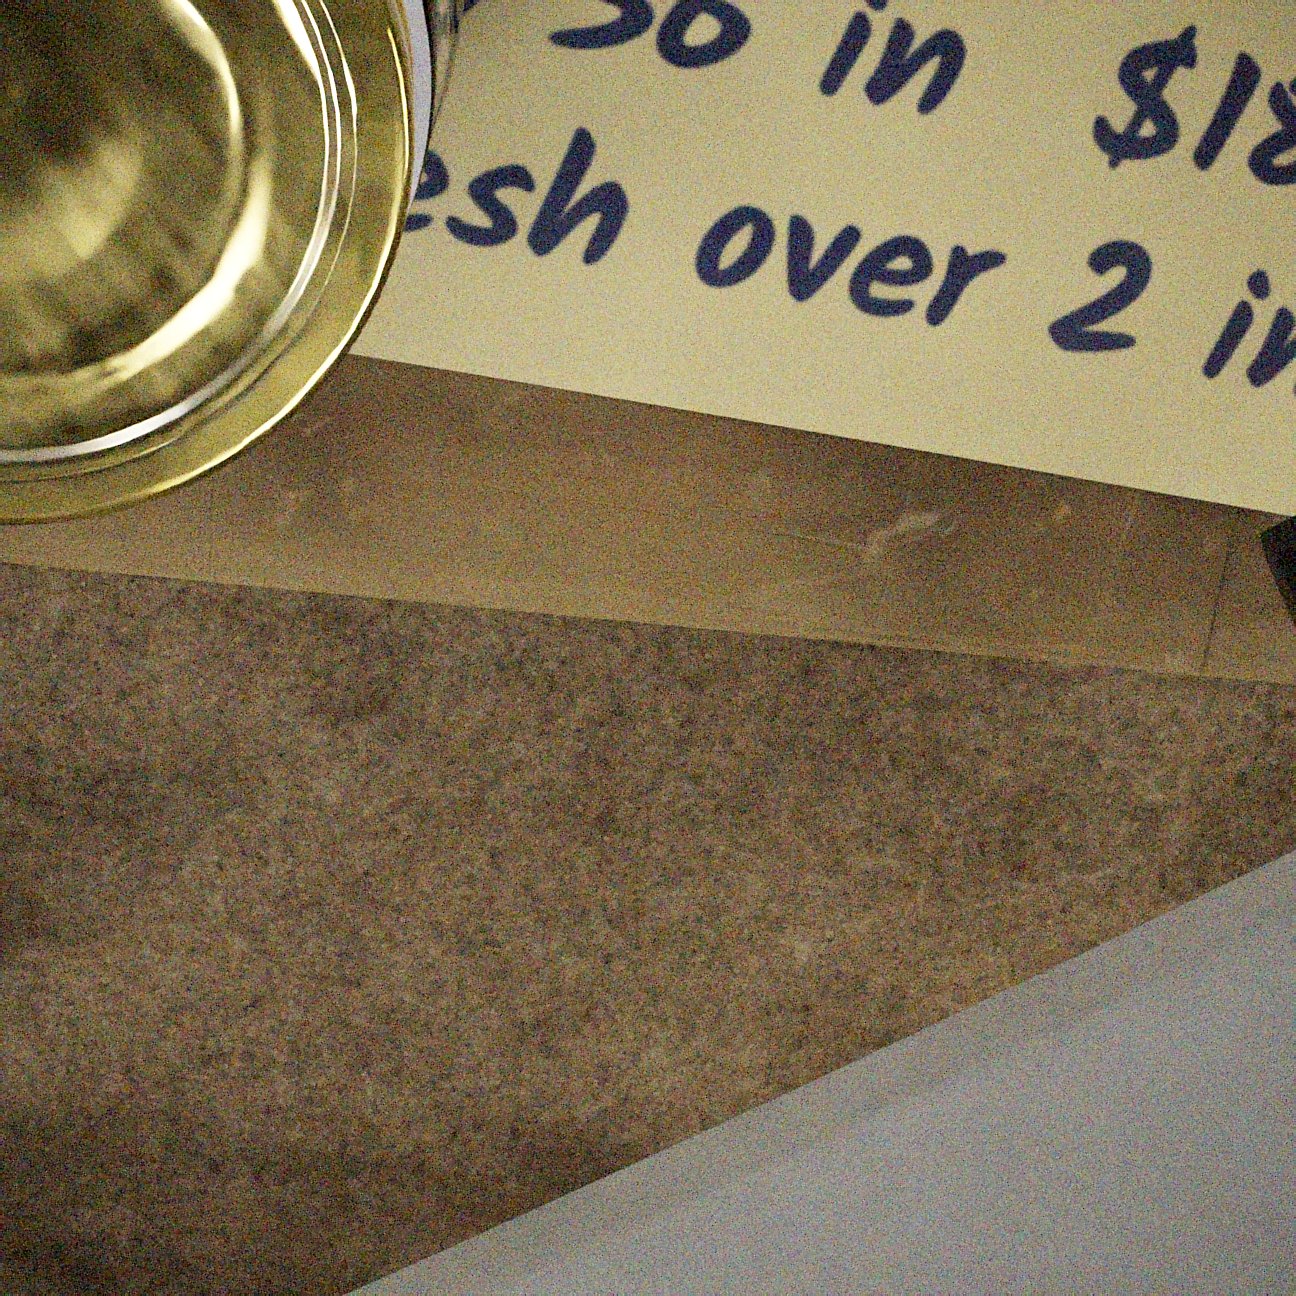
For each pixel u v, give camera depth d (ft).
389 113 0.881
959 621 1.333
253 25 0.871
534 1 1.191
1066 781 4.716
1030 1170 0.190
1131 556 1.324
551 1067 4.896
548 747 4.624
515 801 4.663
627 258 1.243
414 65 0.923
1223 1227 0.173
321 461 1.277
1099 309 1.268
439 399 1.268
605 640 4.547
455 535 1.297
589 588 1.313
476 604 1.316
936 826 4.737
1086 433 1.294
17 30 0.865
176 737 4.572
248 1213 4.993
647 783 4.665
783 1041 4.904
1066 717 4.663
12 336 0.909
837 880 4.769
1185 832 4.775
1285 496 1.314
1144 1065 0.194
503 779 4.644
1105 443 1.296
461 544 1.299
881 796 4.704
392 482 1.283
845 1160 0.202
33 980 4.754
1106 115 1.228
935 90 1.219
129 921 4.716
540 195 1.228
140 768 4.592
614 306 1.253
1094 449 1.297
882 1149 0.201
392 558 1.300
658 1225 0.207
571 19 1.195
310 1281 5.067
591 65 1.204
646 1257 0.203
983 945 4.846
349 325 0.911
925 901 4.799
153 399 0.922
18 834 4.631
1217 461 1.304
